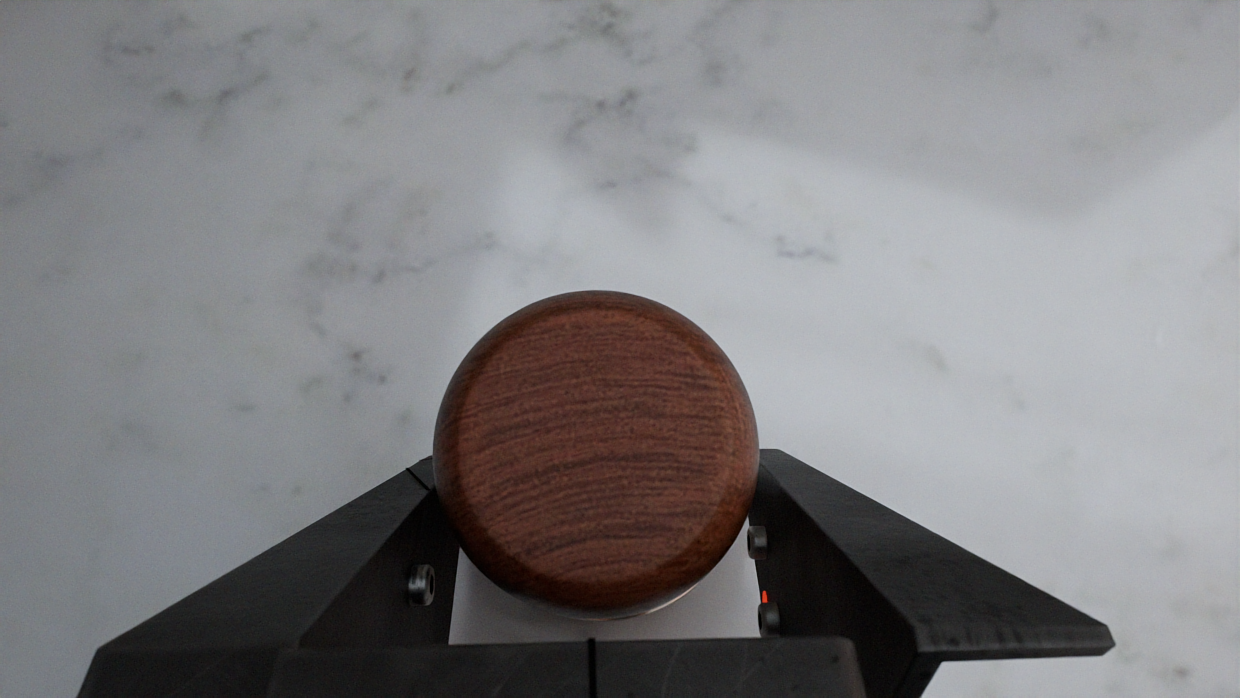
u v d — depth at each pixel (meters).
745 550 0.190
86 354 0.199
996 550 0.191
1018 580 0.097
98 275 0.202
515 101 0.212
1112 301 0.203
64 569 0.189
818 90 0.213
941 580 0.097
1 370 0.198
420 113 0.211
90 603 0.187
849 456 0.195
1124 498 0.193
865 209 0.207
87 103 0.211
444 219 0.206
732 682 0.076
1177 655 0.187
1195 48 0.216
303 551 0.112
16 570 0.189
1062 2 0.219
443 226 0.205
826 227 0.206
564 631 0.187
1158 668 0.186
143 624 0.089
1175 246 0.206
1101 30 0.217
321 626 0.089
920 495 0.193
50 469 0.193
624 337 0.109
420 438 0.195
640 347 0.108
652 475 0.105
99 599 0.188
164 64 0.214
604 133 0.211
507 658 0.077
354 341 0.200
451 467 0.107
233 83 0.213
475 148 0.210
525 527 0.104
